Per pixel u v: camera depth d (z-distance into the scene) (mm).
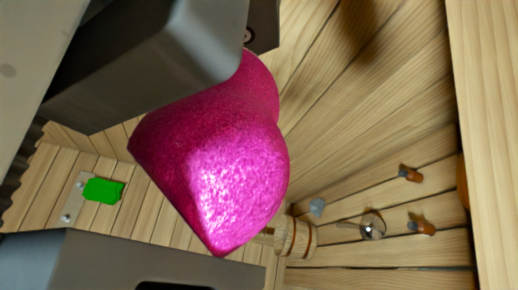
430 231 747
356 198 1152
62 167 1573
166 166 57
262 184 61
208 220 55
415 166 888
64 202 1514
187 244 1592
